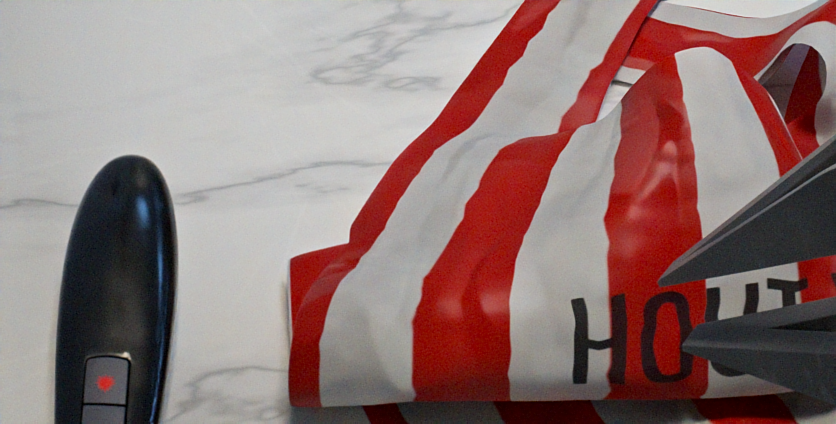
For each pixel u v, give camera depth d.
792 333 0.412
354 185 0.576
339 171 0.580
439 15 0.635
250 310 0.537
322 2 0.637
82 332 0.497
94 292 0.504
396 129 0.595
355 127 0.594
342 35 0.625
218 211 0.565
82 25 0.622
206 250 0.553
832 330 0.417
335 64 0.615
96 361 0.491
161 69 0.609
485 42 0.627
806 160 0.414
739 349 0.412
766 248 0.397
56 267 0.544
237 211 0.565
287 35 0.624
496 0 0.642
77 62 0.609
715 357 0.416
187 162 0.579
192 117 0.593
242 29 0.625
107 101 0.596
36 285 0.538
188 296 0.539
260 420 0.508
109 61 0.610
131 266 0.510
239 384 0.517
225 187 0.572
